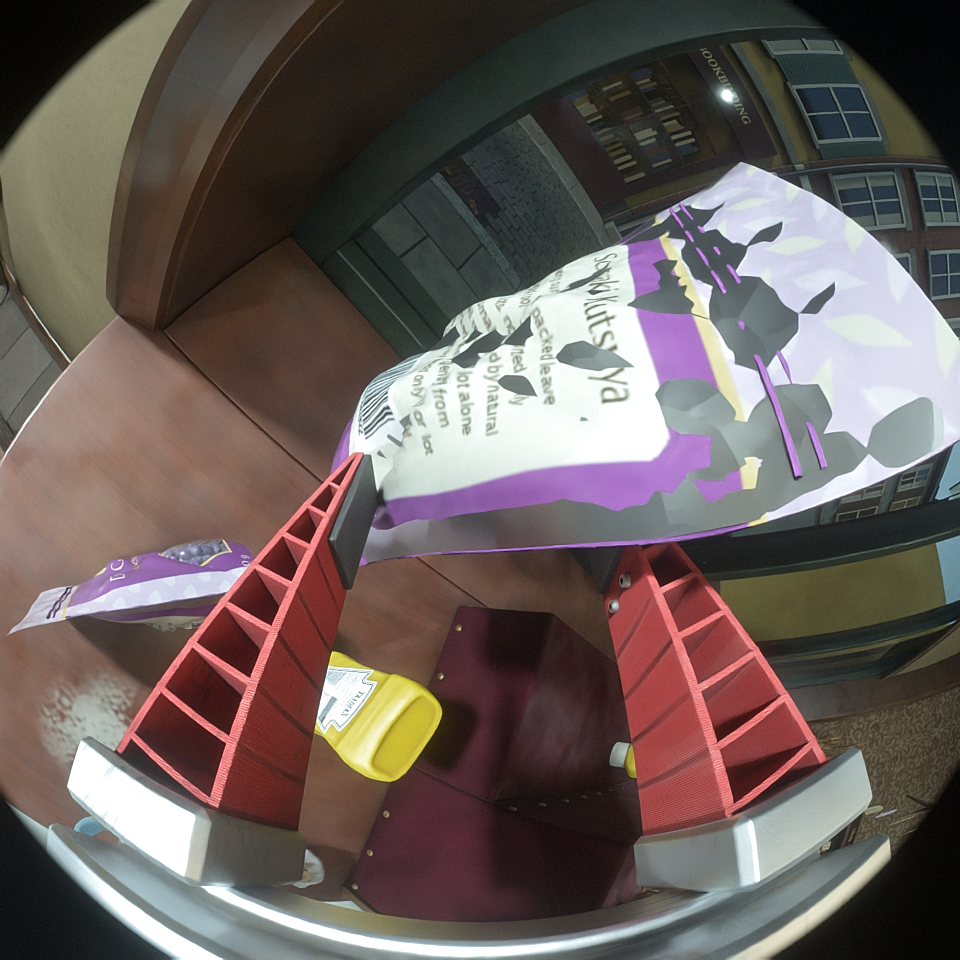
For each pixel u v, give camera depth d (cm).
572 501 6.3
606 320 6.7
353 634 32.4
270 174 15.6
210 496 24.6
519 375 7.9
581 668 38.1
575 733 35.7
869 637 63.1
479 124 19.7
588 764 37.7
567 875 15.8
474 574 46.4
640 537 5.3
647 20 8.3
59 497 14.5
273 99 8.4
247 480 27.3
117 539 18.1
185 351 23.7
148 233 12.6
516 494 7.1
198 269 19.4
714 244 6.4
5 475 10.5
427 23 7.9
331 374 35.0
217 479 25.3
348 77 10.2
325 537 7.0
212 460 25.1
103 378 17.9
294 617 5.4
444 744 30.9
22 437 11.9
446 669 37.5
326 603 6.9
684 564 6.2
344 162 23.1
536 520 6.9
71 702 11.2
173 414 22.8
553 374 7.3
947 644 39.3
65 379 15.1
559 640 35.1
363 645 32.9
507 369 8.2
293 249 32.3
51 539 13.5
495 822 22.4
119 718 14.1
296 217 28.2
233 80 6.1
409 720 18.8
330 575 7.2
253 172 13.7
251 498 27.4
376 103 15.3
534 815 22.4
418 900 17.9
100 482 17.5
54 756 7.4
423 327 41.0
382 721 17.7
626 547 7.0
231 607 5.1
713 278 6.0
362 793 27.8
